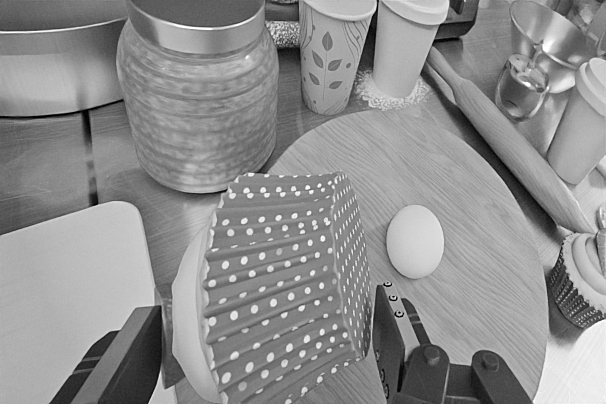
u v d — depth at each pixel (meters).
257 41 0.264
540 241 0.382
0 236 0.210
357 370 0.213
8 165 0.246
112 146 0.280
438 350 0.109
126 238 0.233
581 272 0.312
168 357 0.110
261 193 0.115
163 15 0.215
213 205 0.280
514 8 0.617
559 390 0.285
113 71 0.289
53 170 0.254
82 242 0.223
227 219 0.108
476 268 0.290
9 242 0.210
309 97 0.374
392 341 0.117
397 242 0.248
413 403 0.083
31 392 0.176
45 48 0.248
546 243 0.383
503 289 0.287
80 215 0.232
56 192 0.246
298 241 0.107
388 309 0.126
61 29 0.248
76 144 0.272
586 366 0.307
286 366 0.103
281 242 0.105
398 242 0.248
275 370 0.102
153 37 0.218
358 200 0.291
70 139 0.273
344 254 0.116
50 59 0.255
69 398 0.083
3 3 0.245
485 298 0.275
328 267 0.105
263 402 0.102
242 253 0.102
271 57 0.278
